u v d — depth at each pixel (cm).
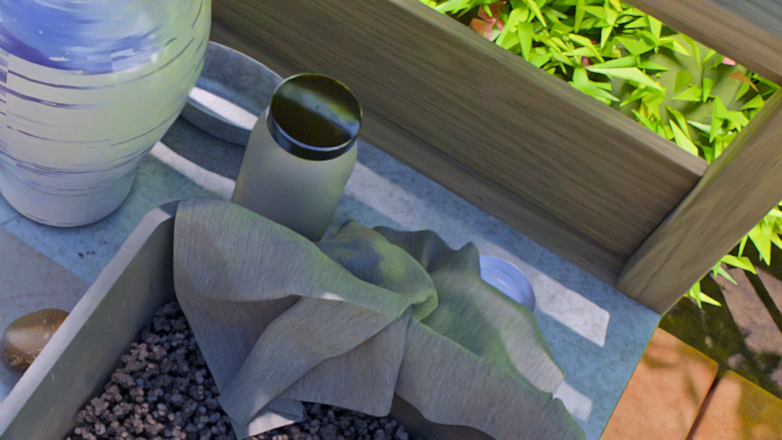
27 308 88.6
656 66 157.7
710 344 191.9
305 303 77.1
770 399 131.0
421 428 82.1
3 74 72.7
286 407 81.5
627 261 96.1
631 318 93.8
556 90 88.0
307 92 82.0
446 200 97.2
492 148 95.7
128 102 74.0
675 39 152.4
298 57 100.9
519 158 94.8
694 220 85.3
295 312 77.4
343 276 77.0
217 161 96.6
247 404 80.7
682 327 192.9
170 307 84.8
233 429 81.6
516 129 92.7
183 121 98.1
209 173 96.0
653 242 89.5
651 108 154.5
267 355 79.8
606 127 87.4
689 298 195.6
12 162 82.2
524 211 97.6
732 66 153.8
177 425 81.2
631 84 162.1
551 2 166.3
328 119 81.1
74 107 73.3
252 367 80.4
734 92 155.5
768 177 79.0
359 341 76.9
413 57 93.4
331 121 81.0
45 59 71.5
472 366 75.3
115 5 71.3
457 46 89.9
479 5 171.1
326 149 80.2
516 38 151.3
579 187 93.4
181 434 80.8
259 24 100.7
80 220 91.2
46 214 90.6
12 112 74.7
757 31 57.3
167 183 95.2
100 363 80.9
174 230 79.1
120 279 76.4
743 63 77.1
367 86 98.7
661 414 128.8
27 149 78.1
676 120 162.8
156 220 78.1
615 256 96.5
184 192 94.9
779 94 76.7
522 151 94.0
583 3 159.2
